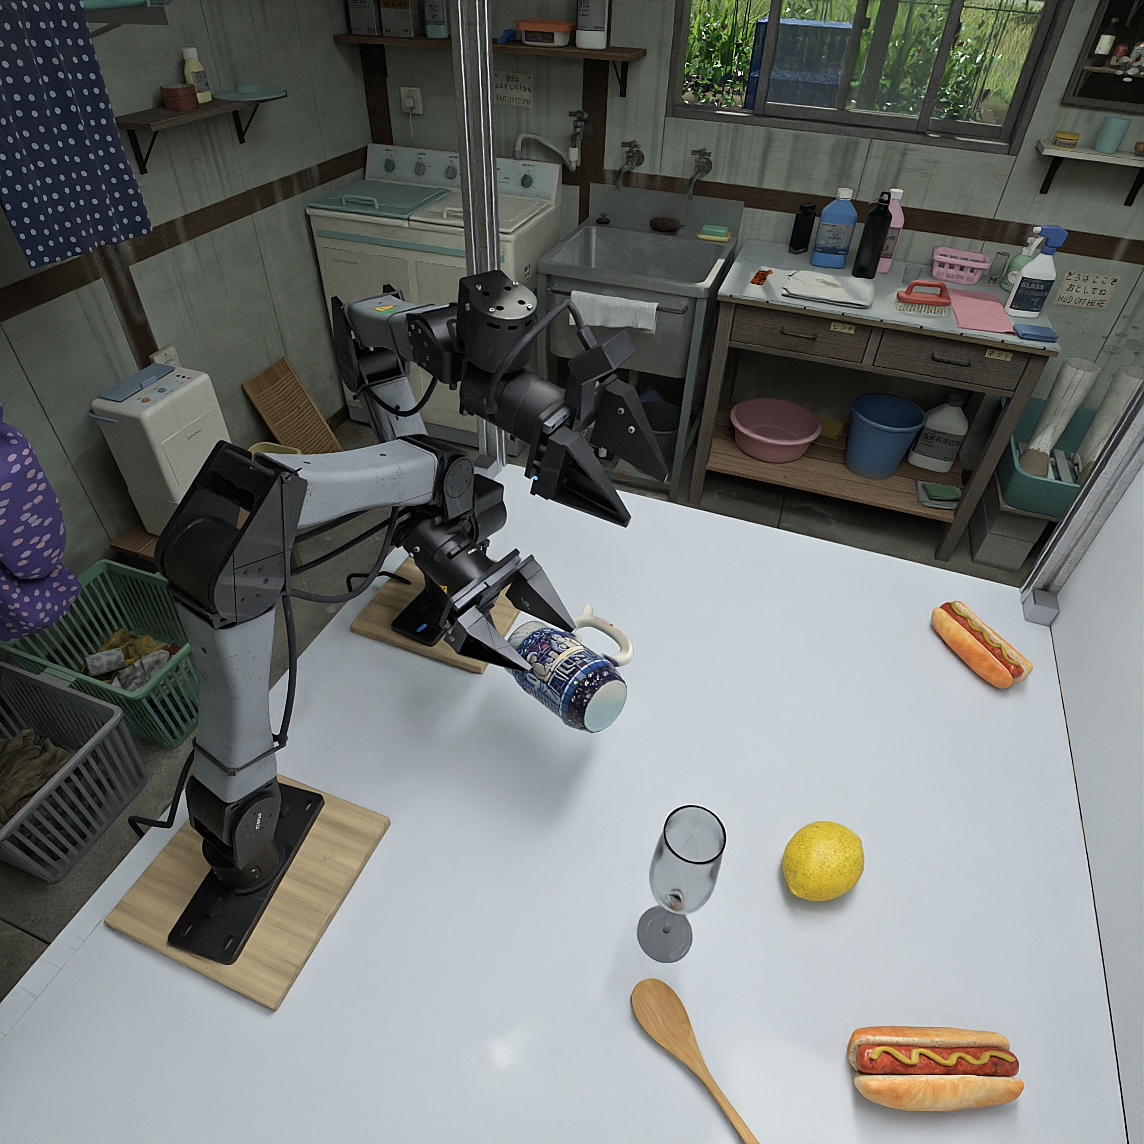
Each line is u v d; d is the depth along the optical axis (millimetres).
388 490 658
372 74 2569
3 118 1171
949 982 701
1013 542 2352
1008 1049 629
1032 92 1989
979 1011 681
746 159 2349
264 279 2381
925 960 716
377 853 787
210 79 1976
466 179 1007
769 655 1020
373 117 2668
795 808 841
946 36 1997
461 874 772
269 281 2405
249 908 714
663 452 2695
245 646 580
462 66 914
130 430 1715
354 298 2596
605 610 1078
